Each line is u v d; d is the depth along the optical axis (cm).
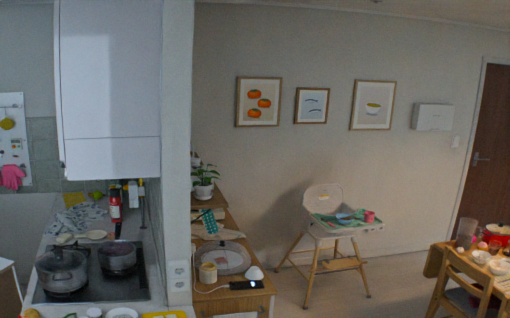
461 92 357.4
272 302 211.6
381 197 374.2
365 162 357.6
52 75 275.3
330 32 311.6
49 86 277.3
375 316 306.2
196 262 232.7
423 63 338.8
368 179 364.2
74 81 142.5
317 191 334.0
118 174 158.0
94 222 260.4
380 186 369.8
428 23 327.4
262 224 354.5
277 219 356.3
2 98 270.7
